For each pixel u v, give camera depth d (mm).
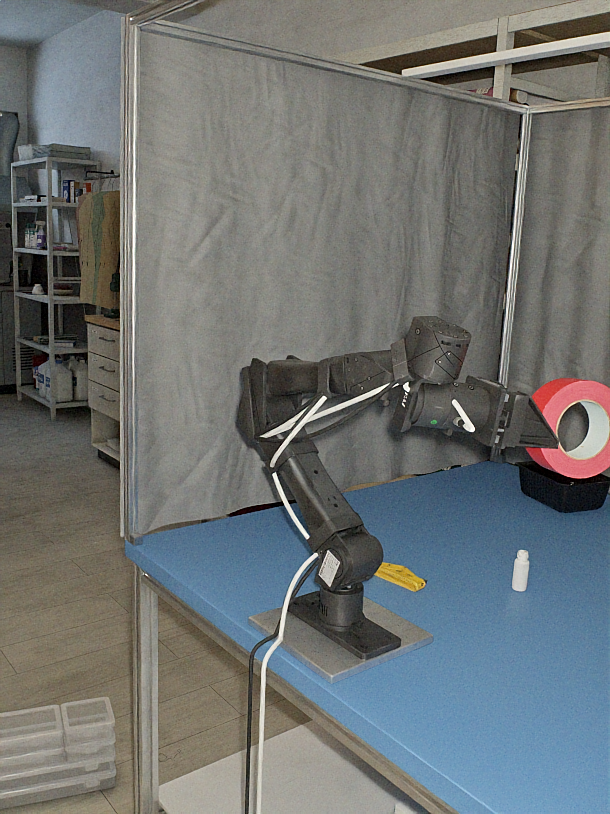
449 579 1350
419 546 1493
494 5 2736
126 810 1845
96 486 4217
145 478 1478
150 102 1352
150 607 1476
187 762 2031
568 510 1707
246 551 1433
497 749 891
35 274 6753
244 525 1562
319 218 1614
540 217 1960
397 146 1716
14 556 3264
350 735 997
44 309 6650
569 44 1342
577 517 1693
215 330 1517
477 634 1160
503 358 2058
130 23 1256
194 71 1382
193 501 1566
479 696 998
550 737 916
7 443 4970
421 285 1850
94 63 5422
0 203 6097
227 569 1351
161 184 1397
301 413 1093
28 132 6595
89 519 3730
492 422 953
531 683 1032
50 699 2275
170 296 1452
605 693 1013
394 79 1631
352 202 1670
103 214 4923
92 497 4040
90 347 4557
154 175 1385
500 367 2063
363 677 1032
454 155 1834
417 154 1764
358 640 1083
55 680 2375
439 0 2931
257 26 3865
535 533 1587
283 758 1719
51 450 4860
